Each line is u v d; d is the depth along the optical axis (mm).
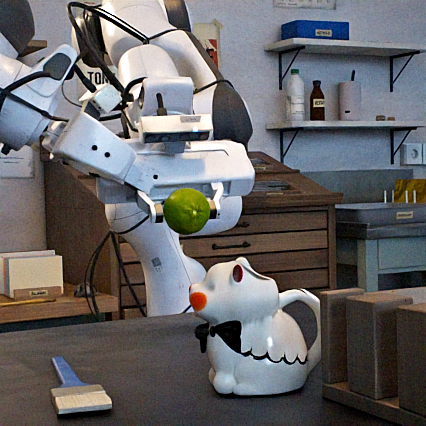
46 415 792
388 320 763
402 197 3737
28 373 960
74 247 2916
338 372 822
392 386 767
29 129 1012
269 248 2917
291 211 3211
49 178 3102
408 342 720
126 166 990
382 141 3868
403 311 723
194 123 1143
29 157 3144
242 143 1330
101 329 1214
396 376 769
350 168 3794
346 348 825
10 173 3112
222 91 1322
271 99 3601
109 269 2663
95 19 1605
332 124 3512
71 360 1020
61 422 769
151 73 1248
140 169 1147
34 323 2492
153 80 1164
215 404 813
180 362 993
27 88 1009
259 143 3582
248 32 3542
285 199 2893
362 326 770
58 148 991
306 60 3673
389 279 3909
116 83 1225
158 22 1462
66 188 2957
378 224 3184
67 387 842
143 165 1153
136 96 1229
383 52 3736
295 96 3506
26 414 798
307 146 3689
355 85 3651
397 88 3896
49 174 3100
